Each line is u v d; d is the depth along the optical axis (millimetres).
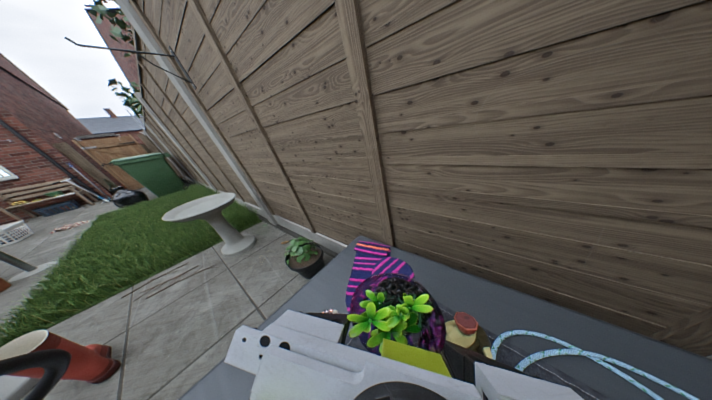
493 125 286
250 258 1161
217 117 986
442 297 284
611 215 263
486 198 358
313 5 342
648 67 184
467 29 243
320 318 122
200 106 1000
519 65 234
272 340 92
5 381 646
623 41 184
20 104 4131
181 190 3431
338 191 681
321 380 74
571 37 199
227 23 512
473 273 504
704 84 171
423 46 281
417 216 505
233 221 1539
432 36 268
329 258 1036
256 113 707
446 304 273
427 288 303
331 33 355
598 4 180
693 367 177
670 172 213
